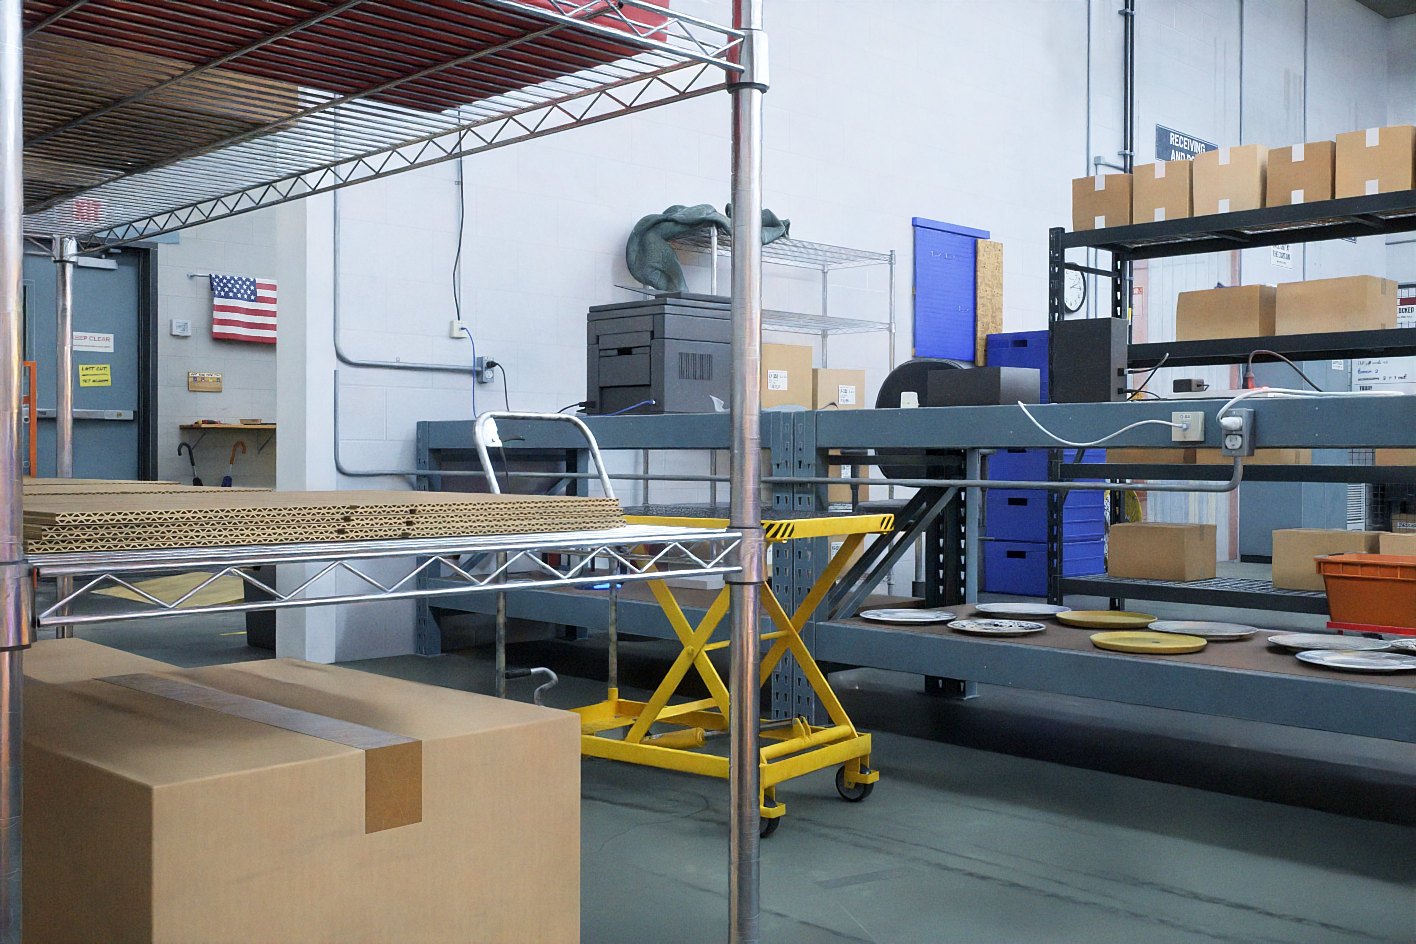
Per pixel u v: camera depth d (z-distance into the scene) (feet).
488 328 18.498
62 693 4.075
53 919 3.288
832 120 23.282
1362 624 17.005
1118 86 29.706
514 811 3.631
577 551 4.323
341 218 16.983
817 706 12.941
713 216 18.961
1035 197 27.532
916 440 12.064
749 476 3.739
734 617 3.749
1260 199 19.479
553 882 3.728
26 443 29.772
